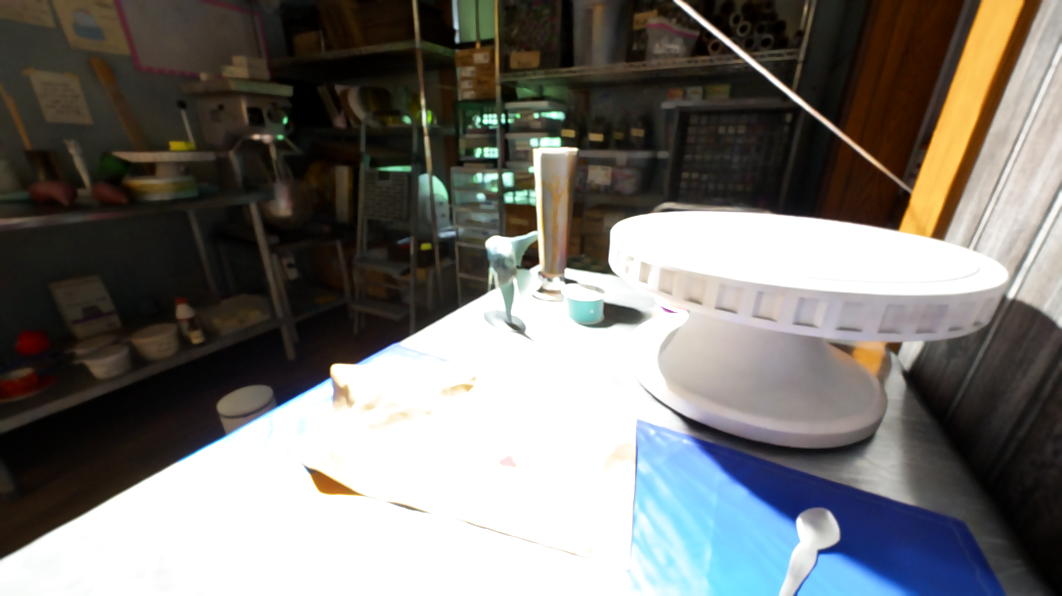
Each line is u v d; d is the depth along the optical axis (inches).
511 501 11.06
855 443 13.78
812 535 10.28
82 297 70.13
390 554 9.92
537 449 13.22
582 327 22.42
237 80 74.63
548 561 9.76
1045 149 13.43
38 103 67.48
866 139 43.59
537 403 15.51
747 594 9.06
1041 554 10.67
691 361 15.88
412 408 14.39
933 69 39.83
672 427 14.50
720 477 12.28
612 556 9.84
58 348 67.31
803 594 9.07
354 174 92.56
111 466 58.28
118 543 10.15
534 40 65.58
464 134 86.19
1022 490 11.67
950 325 10.37
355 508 11.16
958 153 17.87
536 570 9.55
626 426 14.32
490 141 81.61
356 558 9.82
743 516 11.00
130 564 9.64
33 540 47.39
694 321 16.88
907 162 42.96
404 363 18.36
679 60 56.81
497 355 19.38
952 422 15.32
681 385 15.20
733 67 63.78
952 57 39.74
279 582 9.27
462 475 12.17
